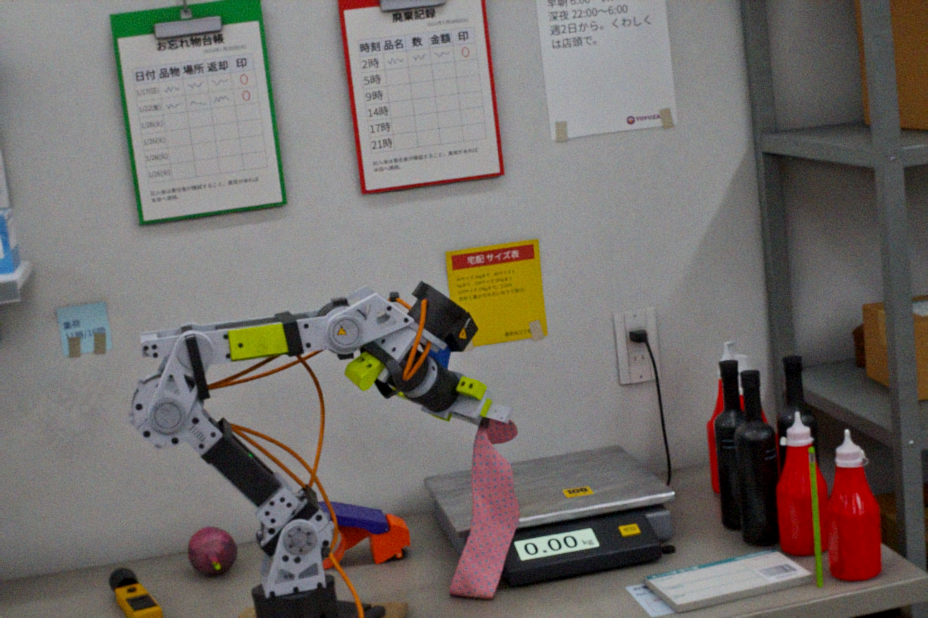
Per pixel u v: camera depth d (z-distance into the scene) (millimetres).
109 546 2352
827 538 1952
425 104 2329
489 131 2355
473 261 2388
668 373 2485
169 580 2249
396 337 1886
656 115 2415
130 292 2300
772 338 2498
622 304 2452
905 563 1968
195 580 2237
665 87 2411
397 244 2368
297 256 2341
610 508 2142
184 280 2313
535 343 2434
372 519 2209
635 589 2004
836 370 2469
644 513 2155
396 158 2334
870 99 2005
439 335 1892
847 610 1898
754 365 2512
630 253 2442
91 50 2236
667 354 2480
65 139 2248
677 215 2447
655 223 2442
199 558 2224
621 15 2380
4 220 2085
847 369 2467
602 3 2371
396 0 2283
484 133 2354
